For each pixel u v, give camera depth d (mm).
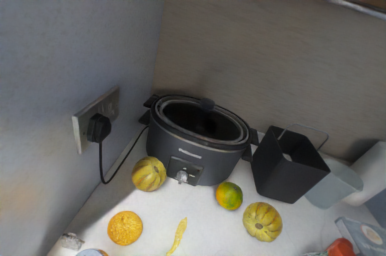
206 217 491
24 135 218
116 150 543
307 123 685
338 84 594
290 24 528
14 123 201
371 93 592
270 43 563
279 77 612
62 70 244
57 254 350
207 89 678
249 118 714
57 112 260
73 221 402
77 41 254
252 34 558
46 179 281
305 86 614
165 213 470
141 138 673
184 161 486
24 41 184
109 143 476
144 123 542
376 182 610
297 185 525
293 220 557
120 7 331
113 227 385
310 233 536
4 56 171
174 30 588
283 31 540
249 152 551
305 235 526
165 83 693
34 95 215
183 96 616
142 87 597
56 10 208
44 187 282
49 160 274
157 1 493
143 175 448
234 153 475
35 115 225
